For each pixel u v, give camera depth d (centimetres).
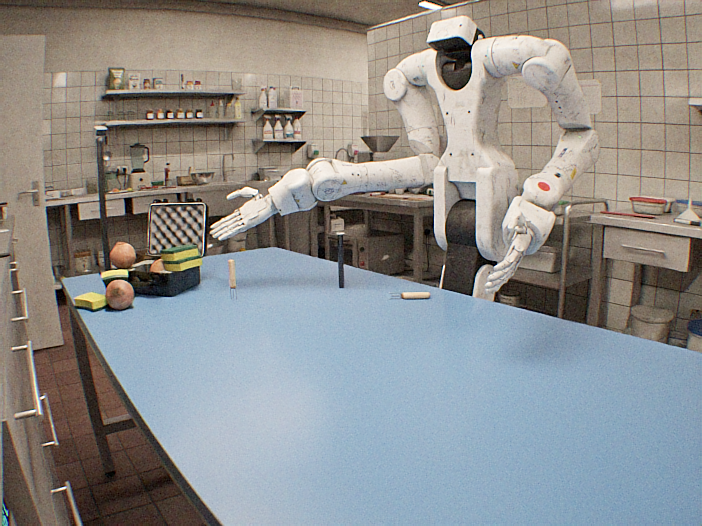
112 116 429.1
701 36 196.1
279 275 148.5
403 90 134.1
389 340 94.3
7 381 56.3
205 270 156.2
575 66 260.4
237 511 45.2
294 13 534.6
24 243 259.7
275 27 523.2
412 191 354.0
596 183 264.2
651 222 178.9
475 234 124.0
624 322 260.1
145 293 126.7
